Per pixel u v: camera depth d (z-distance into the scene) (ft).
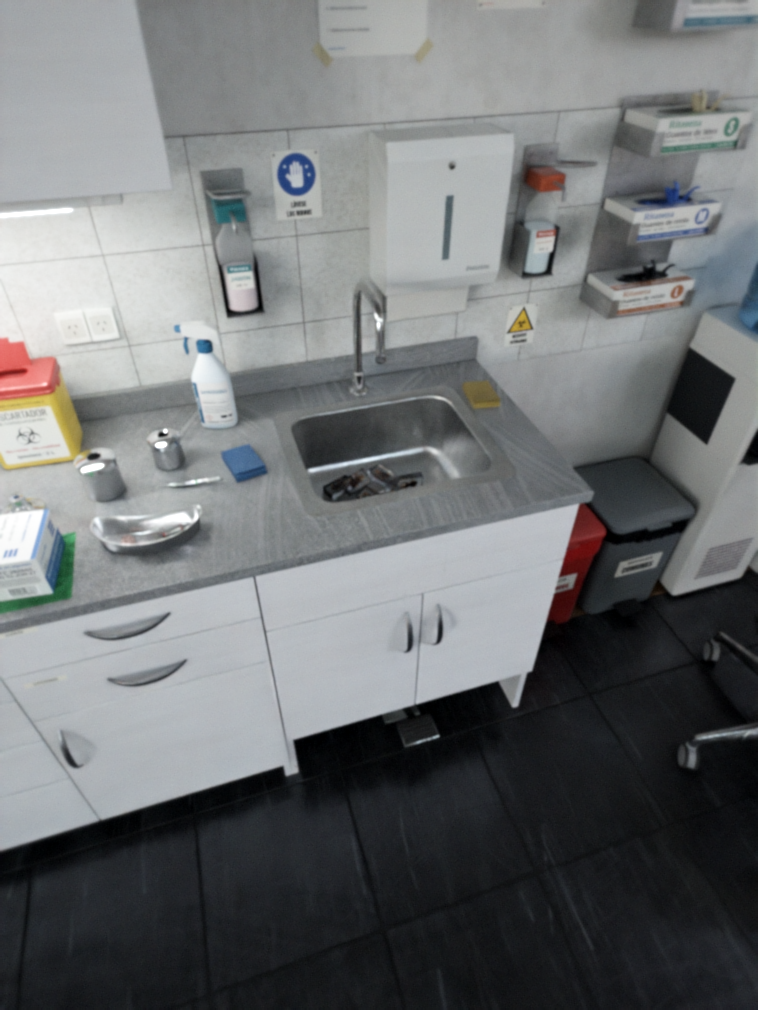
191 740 4.815
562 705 6.295
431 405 5.157
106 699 4.205
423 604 4.608
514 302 5.391
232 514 4.030
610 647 6.818
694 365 6.241
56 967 4.691
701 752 5.932
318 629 4.418
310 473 5.187
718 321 5.862
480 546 4.374
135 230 4.156
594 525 6.170
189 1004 4.530
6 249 4.006
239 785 5.693
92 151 2.939
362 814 5.503
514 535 4.411
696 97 4.450
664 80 4.610
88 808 4.979
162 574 3.643
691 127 4.425
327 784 5.698
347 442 5.150
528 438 4.659
